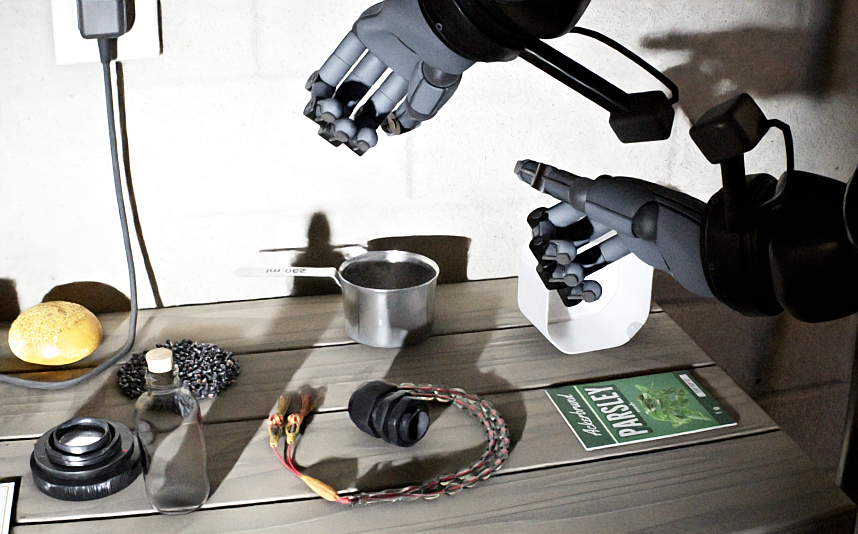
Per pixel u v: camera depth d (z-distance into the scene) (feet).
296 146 2.675
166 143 2.586
